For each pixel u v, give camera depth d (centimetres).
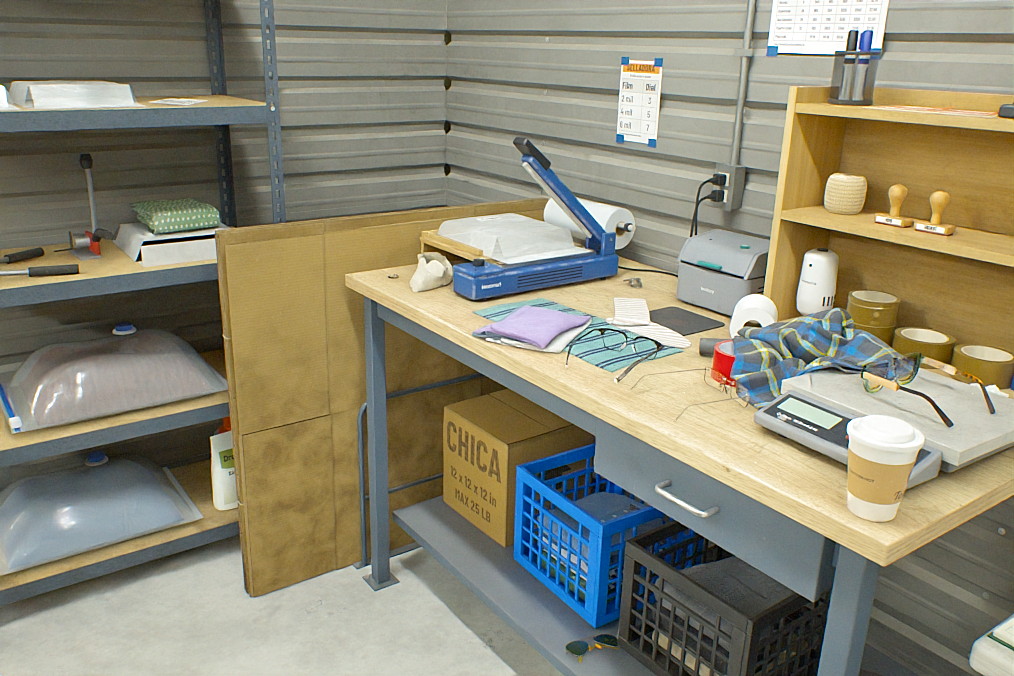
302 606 235.9
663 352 168.9
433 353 248.7
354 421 239.9
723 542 131.6
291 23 268.8
